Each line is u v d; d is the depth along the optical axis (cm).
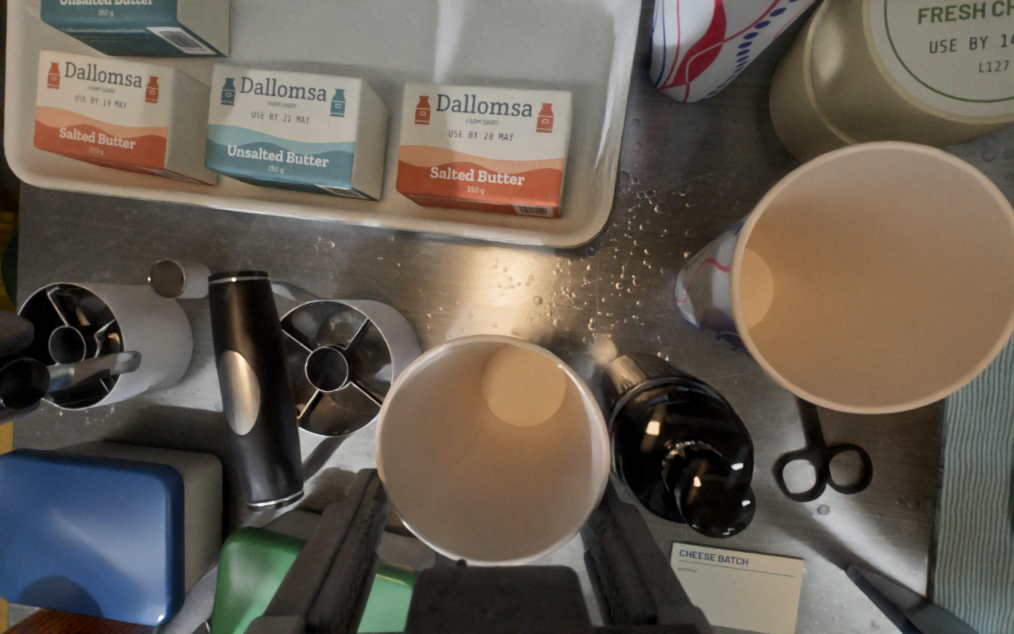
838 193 16.4
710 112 25.7
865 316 18.1
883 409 13.4
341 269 29.1
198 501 28.7
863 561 26.4
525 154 22.9
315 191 27.5
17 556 27.4
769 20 16.8
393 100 27.6
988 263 13.5
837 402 13.7
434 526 16.2
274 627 9.3
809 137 22.9
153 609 26.4
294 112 24.2
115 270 31.2
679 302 25.5
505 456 23.3
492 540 16.4
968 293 14.1
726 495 13.2
